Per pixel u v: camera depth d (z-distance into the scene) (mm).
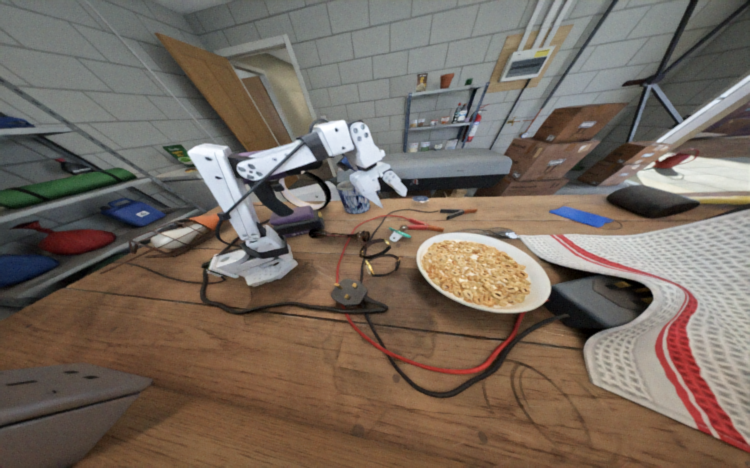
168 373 183
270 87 2815
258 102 2995
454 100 2023
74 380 96
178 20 1626
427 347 179
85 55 1152
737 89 1344
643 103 1486
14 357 214
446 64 1763
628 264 215
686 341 154
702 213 311
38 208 828
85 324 244
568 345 169
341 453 113
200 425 123
